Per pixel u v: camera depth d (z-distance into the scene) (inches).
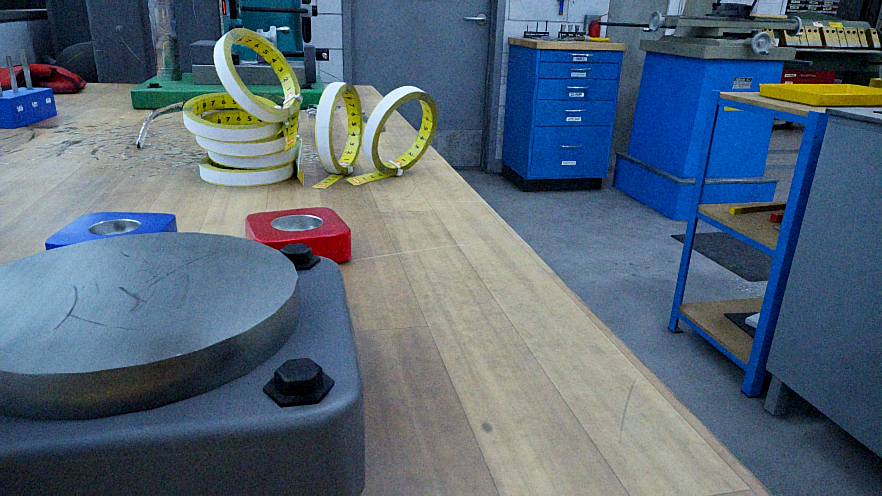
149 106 35.89
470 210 20.08
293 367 7.30
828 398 62.08
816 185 62.30
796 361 65.92
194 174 23.02
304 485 7.19
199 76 37.89
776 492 58.80
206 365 7.13
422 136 24.23
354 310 13.21
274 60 22.58
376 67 157.88
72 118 32.61
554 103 145.62
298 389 7.13
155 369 6.78
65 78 40.49
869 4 344.88
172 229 15.84
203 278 8.79
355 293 13.99
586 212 139.74
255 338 7.64
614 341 12.35
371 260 15.84
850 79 358.90
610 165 177.91
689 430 9.77
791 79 243.33
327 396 7.26
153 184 21.60
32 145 26.50
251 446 6.85
